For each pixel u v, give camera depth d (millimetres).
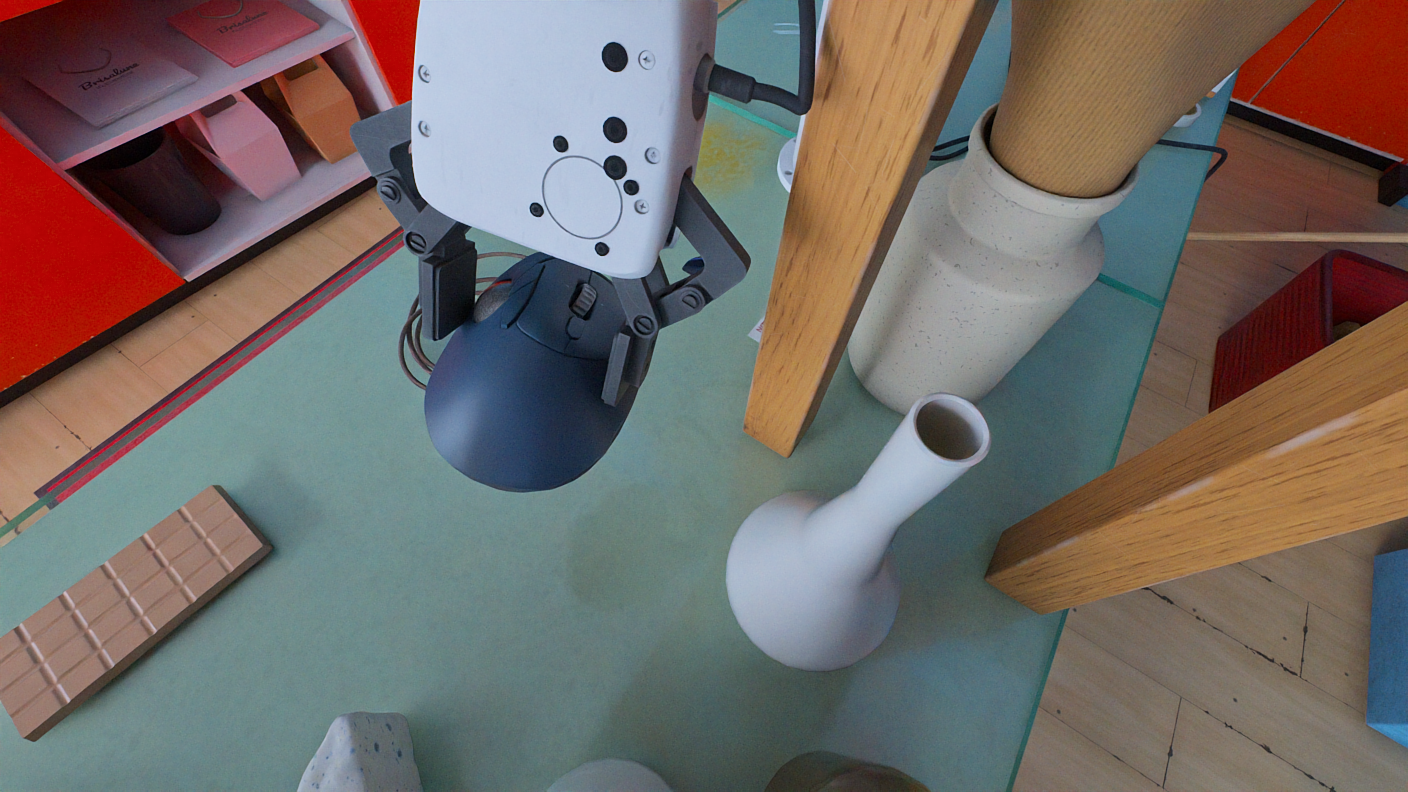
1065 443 482
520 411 241
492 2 174
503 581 403
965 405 184
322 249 1710
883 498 213
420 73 194
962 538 436
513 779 346
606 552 416
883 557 273
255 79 1424
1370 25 1901
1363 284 1454
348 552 407
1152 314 559
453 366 257
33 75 1348
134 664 365
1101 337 541
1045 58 239
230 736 349
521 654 380
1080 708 1198
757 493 445
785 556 314
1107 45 221
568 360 251
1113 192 309
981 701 381
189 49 1453
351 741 288
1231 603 1324
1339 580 1366
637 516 431
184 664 367
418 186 216
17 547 397
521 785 344
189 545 388
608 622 393
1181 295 1801
